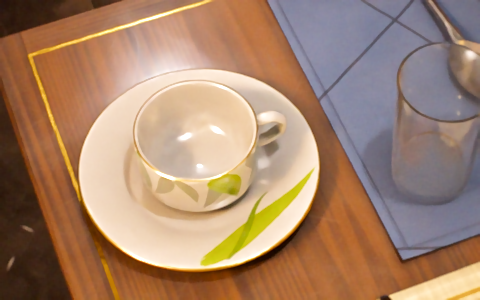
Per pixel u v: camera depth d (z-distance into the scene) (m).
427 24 0.989
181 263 0.854
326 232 0.886
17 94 0.963
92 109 0.953
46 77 0.972
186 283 0.865
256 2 1.009
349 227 0.887
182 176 0.894
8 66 0.979
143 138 0.883
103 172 0.902
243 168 0.853
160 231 0.876
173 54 0.981
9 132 1.865
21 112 0.953
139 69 0.973
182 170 0.897
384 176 0.908
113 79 0.969
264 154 0.913
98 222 0.874
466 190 0.899
